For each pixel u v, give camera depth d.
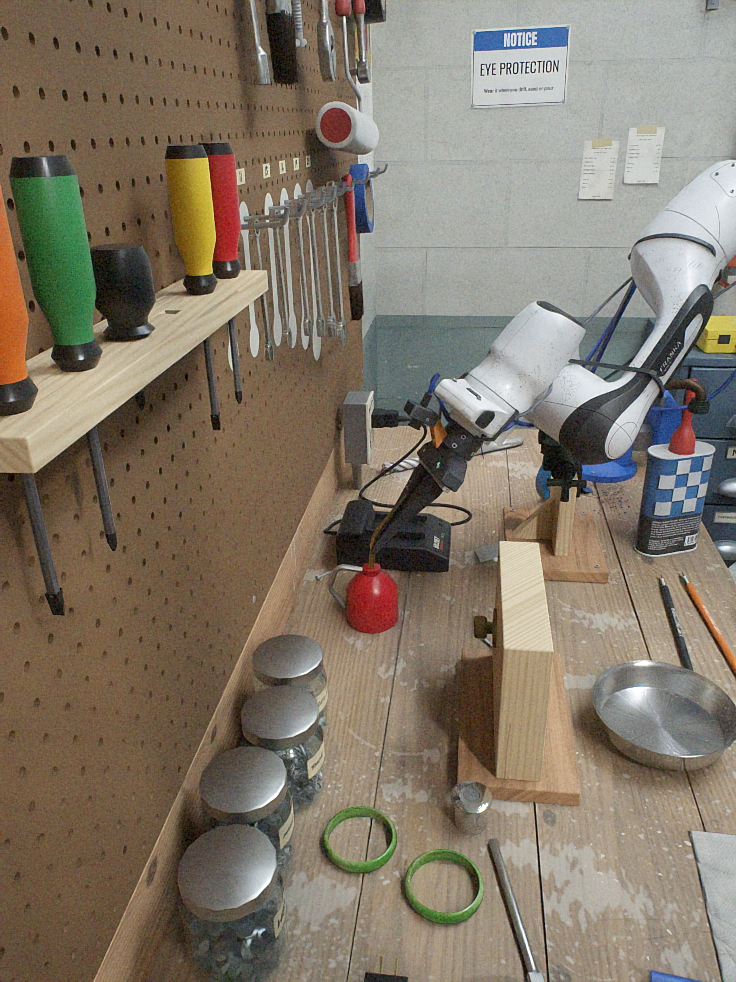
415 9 1.735
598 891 0.670
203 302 0.527
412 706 0.887
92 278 0.369
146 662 0.573
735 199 0.935
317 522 1.238
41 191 0.340
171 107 0.580
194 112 0.627
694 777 0.784
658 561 1.167
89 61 0.457
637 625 1.021
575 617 1.039
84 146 0.455
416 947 0.628
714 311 1.932
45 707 0.435
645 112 1.765
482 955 0.620
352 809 0.741
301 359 1.058
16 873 0.417
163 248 0.576
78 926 0.484
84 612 0.476
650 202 1.844
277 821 0.706
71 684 0.464
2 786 0.397
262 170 0.831
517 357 0.909
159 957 0.624
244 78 0.756
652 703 0.866
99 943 0.515
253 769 0.667
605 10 1.691
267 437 0.894
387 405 2.150
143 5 0.526
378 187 1.907
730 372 1.619
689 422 1.111
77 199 0.352
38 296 0.362
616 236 1.886
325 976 0.607
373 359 2.025
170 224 0.587
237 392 0.654
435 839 0.722
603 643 0.987
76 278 0.360
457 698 0.898
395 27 1.755
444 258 1.960
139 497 0.550
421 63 1.780
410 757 0.816
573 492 1.101
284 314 0.802
